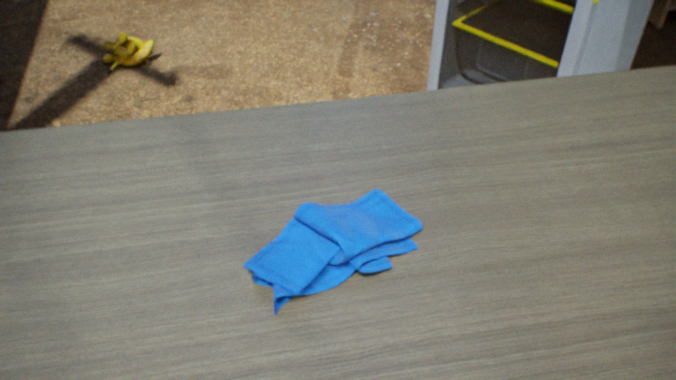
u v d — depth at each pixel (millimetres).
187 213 615
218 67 2369
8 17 2673
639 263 565
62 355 496
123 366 489
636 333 509
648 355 494
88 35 2552
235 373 483
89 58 2418
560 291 541
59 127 720
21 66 2376
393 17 2660
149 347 501
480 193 635
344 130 715
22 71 2350
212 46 2486
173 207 621
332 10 2714
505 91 773
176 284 549
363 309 527
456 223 603
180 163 672
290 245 560
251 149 690
